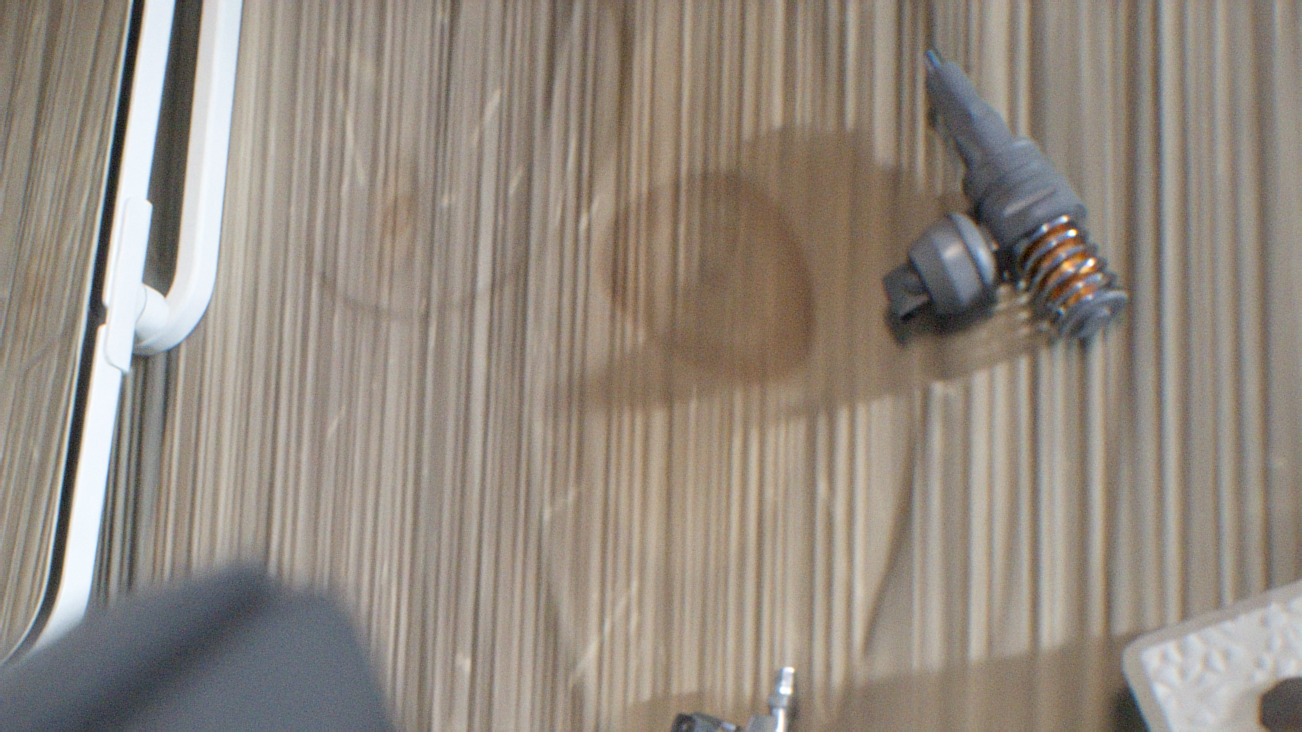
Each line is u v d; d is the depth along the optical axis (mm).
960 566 182
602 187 223
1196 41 172
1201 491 166
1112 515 172
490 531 228
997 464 181
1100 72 179
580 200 225
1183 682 148
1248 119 168
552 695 217
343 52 262
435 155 245
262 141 272
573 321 223
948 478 184
